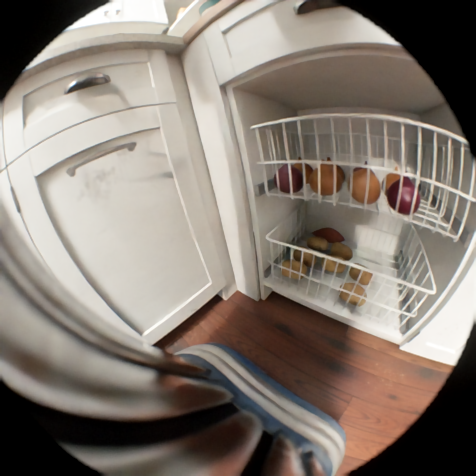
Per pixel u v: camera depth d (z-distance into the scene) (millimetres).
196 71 222
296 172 286
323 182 241
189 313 454
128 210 275
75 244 208
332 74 127
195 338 478
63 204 175
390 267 348
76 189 188
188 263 417
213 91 238
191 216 379
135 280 319
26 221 116
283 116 372
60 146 133
